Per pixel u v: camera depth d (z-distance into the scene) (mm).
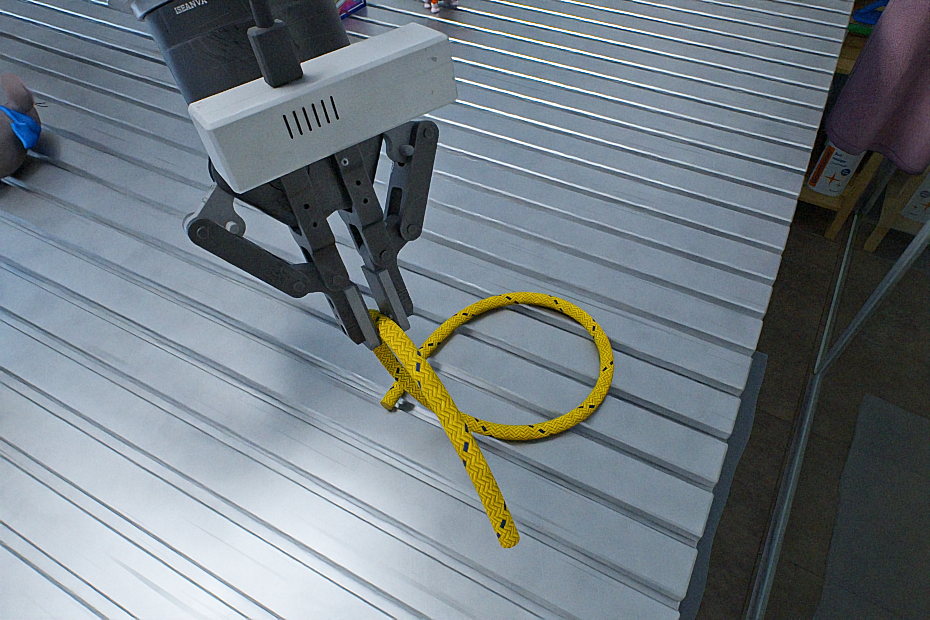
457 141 665
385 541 397
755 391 1311
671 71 742
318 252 286
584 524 400
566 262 548
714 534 1123
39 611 376
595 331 486
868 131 1055
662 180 615
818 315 1448
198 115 194
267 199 270
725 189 604
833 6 834
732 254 548
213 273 567
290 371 482
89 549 399
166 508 415
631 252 553
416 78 217
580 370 475
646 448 433
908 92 1036
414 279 540
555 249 572
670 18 825
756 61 751
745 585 1077
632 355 497
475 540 395
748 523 1145
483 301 508
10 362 495
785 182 608
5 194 629
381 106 214
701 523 398
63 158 665
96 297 537
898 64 975
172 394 472
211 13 223
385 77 210
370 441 443
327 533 401
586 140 669
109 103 731
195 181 636
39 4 910
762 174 616
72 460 439
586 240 564
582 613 367
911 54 963
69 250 592
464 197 607
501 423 448
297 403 464
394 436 444
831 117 1115
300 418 469
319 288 297
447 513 407
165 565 391
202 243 261
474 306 505
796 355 1378
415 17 847
